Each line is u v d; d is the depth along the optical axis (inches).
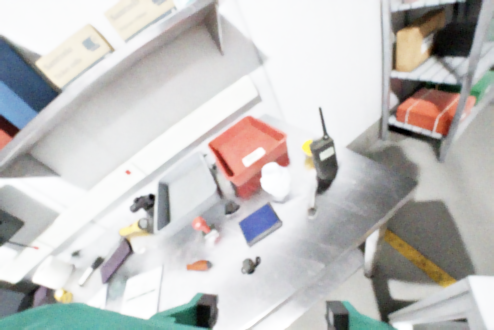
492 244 28.19
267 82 33.12
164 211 25.71
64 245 31.08
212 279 15.87
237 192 22.61
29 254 26.87
